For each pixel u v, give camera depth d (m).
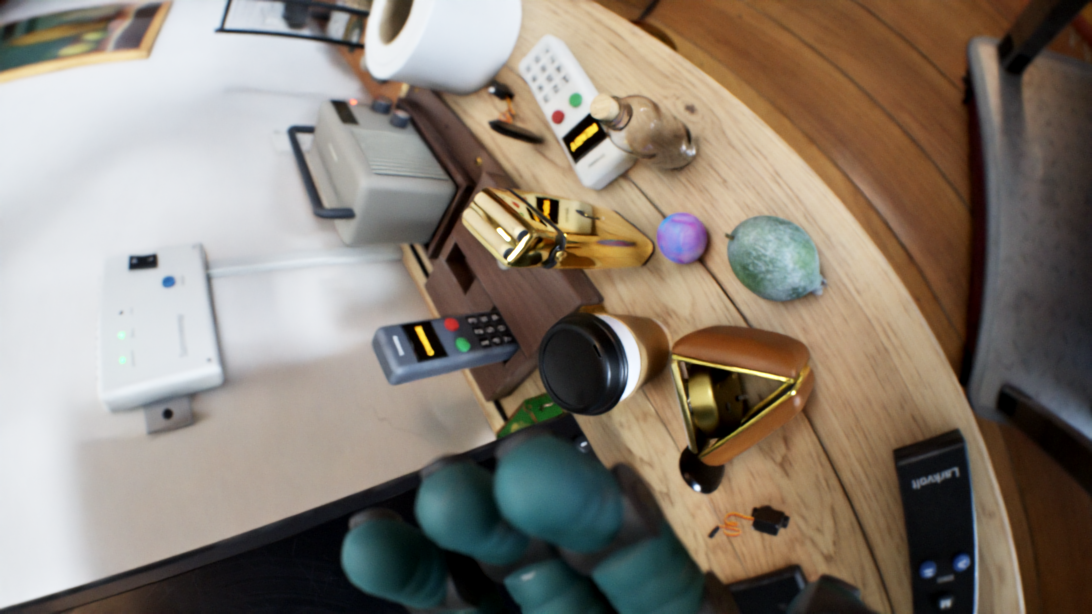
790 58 0.458
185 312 0.331
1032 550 0.267
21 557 0.169
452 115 0.409
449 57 0.311
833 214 0.184
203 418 0.331
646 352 0.247
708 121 0.225
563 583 0.066
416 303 0.547
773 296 0.200
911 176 0.380
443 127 0.425
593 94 0.266
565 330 0.240
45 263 0.279
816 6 0.373
